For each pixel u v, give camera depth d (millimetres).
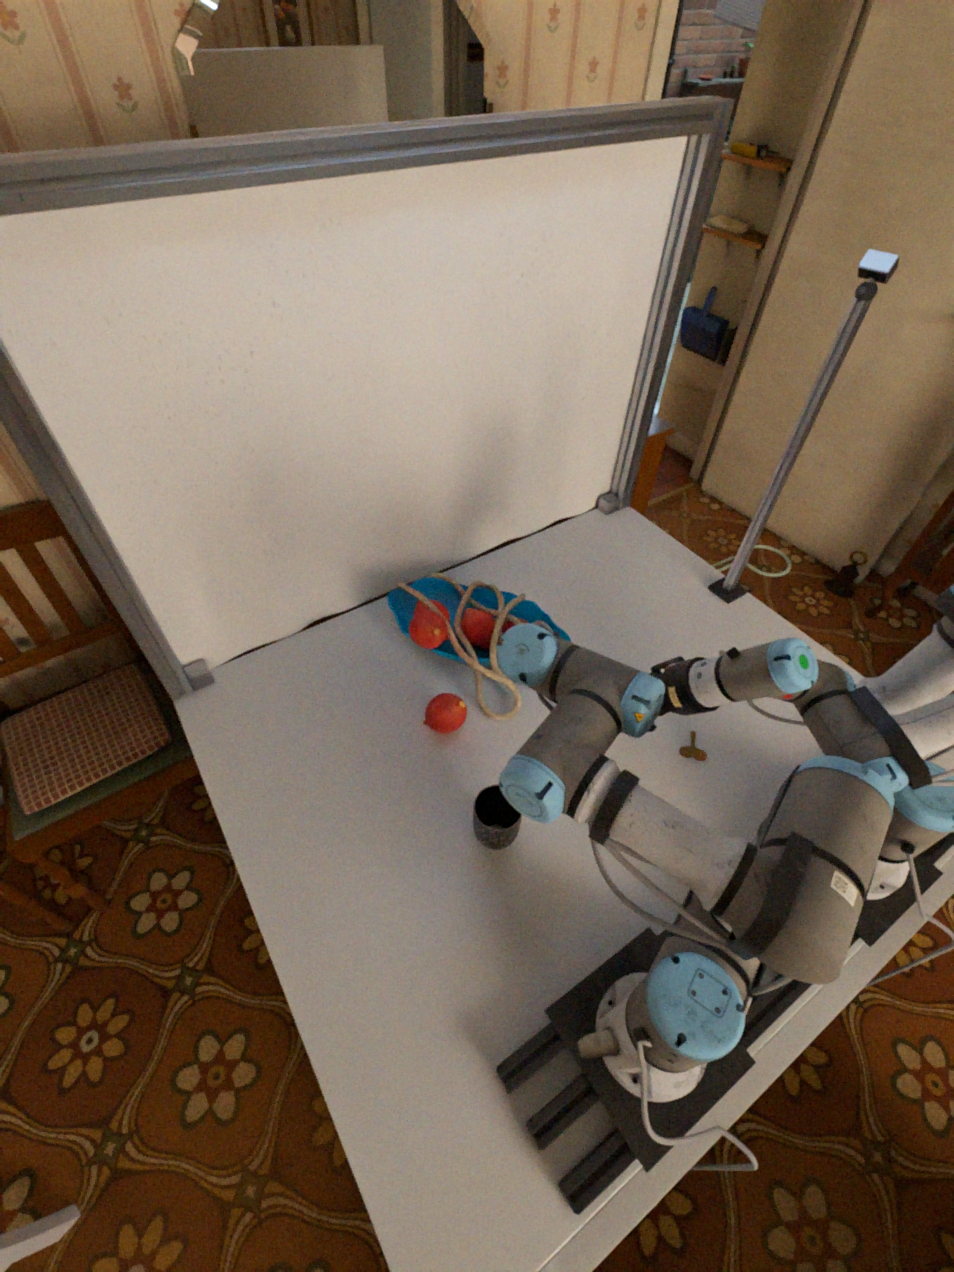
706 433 2836
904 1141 1294
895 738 644
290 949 816
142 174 621
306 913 848
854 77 1817
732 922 441
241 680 1127
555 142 827
